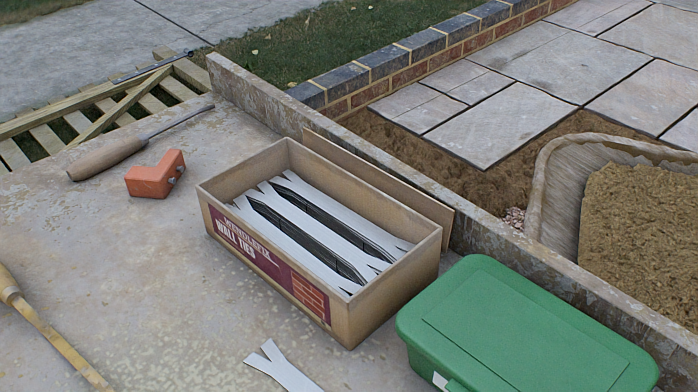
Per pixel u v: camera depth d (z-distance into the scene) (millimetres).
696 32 2746
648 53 2601
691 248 971
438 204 582
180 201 712
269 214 652
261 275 604
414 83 2457
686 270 926
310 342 545
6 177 762
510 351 453
